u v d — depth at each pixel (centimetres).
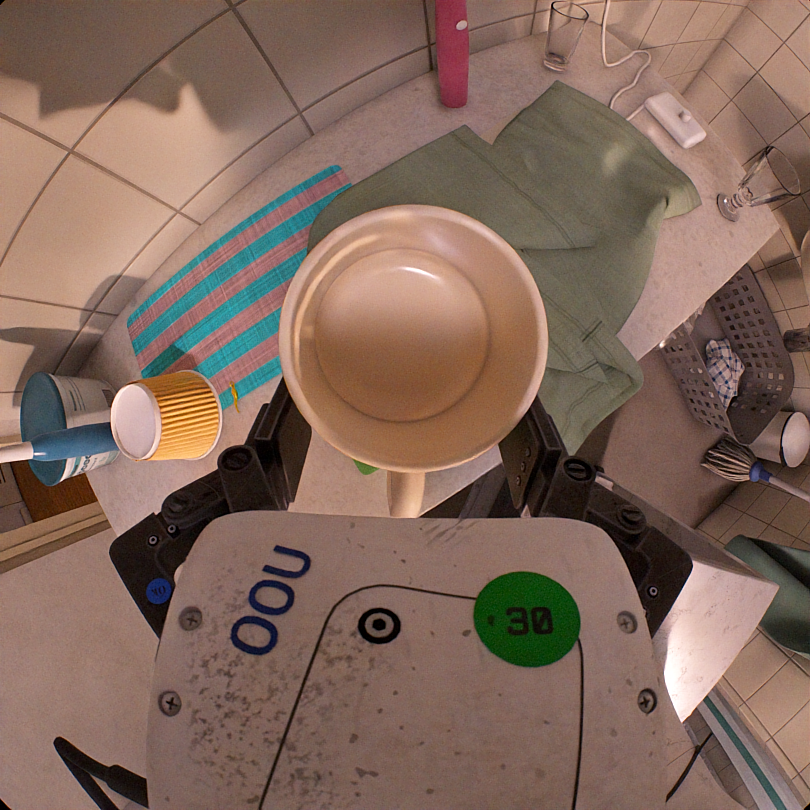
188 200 28.9
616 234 27.9
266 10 14.5
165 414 26.4
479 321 18.7
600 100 27.9
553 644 5.3
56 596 71.5
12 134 8.7
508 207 27.9
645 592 7.6
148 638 94.7
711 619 30.5
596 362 26.7
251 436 11.6
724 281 27.6
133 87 14.0
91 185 18.7
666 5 22.0
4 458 15.7
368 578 6.5
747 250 26.8
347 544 7.2
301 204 31.8
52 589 71.7
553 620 5.7
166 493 35.0
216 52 15.9
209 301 33.2
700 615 30.8
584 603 6.1
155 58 13.0
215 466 34.0
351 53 23.1
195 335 33.5
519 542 7.4
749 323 95.5
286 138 29.8
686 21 25.9
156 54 12.7
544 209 27.0
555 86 28.2
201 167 26.3
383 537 7.4
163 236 30.7
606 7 18.1
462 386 19.1
